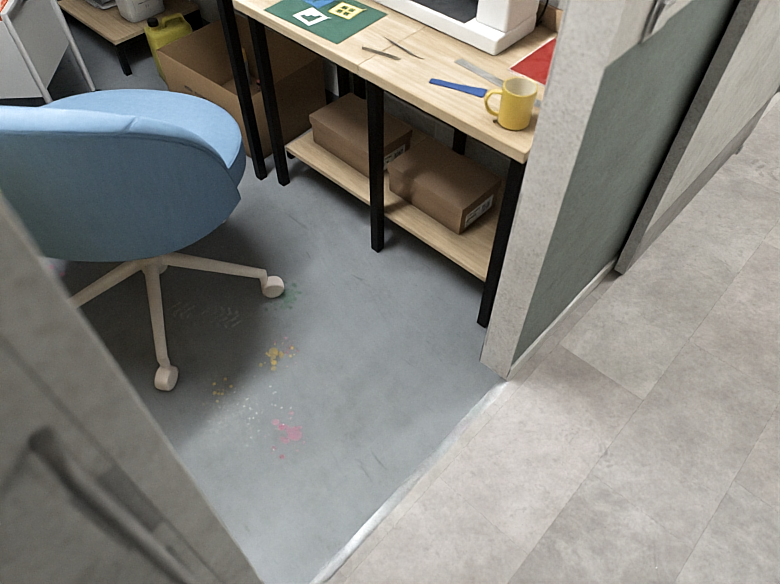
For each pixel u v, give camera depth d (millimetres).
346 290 2063
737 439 1720
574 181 1240
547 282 1550
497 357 1799
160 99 1752
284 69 2676
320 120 2177
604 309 2012
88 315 1997
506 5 1532
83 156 1185
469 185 1956
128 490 543
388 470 1662
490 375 1852
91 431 461
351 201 2343
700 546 1538
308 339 1936
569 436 1726
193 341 1932
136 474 538
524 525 1570
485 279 1868
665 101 1433
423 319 1986
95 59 2985
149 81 2864
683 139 1648
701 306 2019
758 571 1501
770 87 2230
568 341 1931
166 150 1287
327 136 2197
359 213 2301
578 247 1594
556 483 1640
